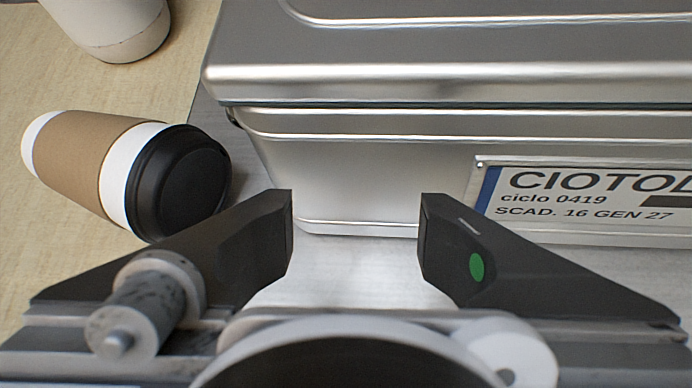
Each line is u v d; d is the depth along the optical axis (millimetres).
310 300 231
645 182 162
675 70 119
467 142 152
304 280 236
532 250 115
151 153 205
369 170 177
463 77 127
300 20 141
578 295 94
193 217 235
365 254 240
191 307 83
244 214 135
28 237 265
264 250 139
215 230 123
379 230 230
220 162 241
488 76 126
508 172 164
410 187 186
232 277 123
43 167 231
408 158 166
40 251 260
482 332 62
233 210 138
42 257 258
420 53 130
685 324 208
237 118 165
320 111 147
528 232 214
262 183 268
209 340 82
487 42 129
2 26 364
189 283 81
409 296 227
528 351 62
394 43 133
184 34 337
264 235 137
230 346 67
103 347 68
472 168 165
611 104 134
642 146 147
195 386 60
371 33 136
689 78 119
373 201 201
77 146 219
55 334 82
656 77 120
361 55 132
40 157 231
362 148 163
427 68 128
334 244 244
